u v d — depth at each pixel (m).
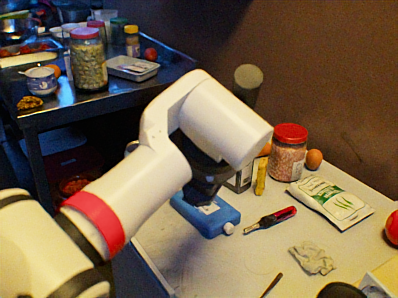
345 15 0.987
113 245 0.380
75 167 1.954
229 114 0.447
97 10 2.119
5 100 1.432
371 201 0.933
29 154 1.368
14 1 2.396
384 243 0.816
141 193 0.400
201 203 0.625
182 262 0.770
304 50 1.128
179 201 0.883
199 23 1.533
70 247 0.349
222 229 0.831
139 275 0.894
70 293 0.313
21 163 2.271
